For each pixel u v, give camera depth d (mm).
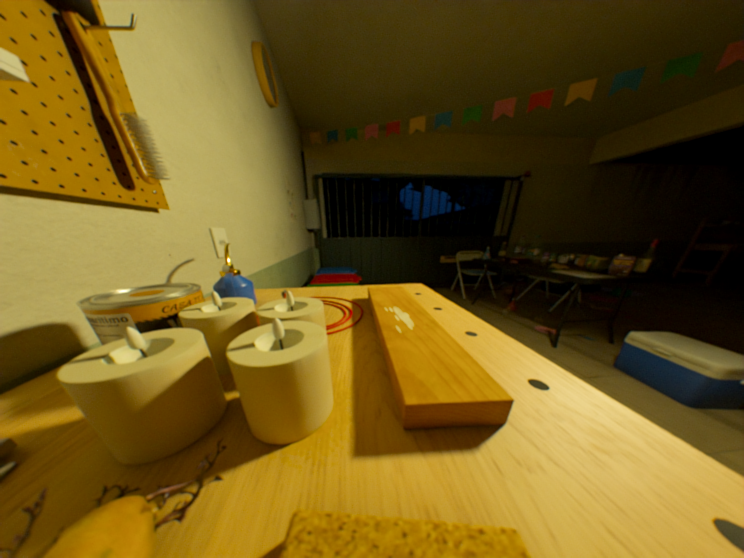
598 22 1250
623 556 104
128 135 330
